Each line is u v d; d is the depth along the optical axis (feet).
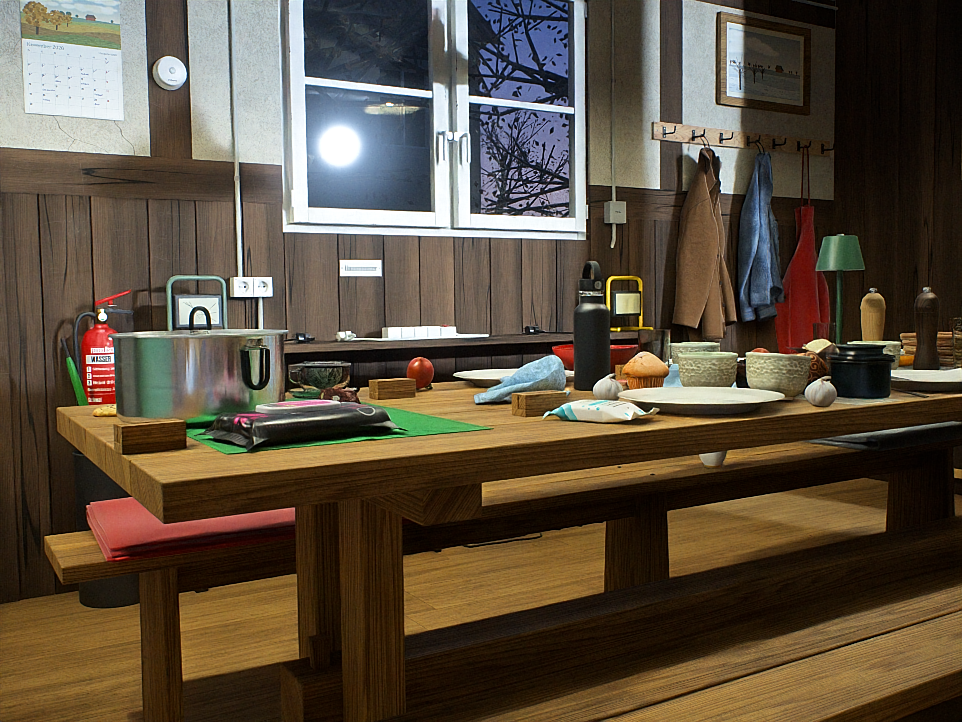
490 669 5.370
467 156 12.185
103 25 10.003
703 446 4.477
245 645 8.486
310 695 4.809
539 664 5.547
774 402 5.315
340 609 5.261
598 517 8.345
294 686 4.890
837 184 16.037
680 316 14.001
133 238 10.286
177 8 10.391
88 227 10.047
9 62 9.578
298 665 5.038
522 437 4.105
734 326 15.073
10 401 9.694
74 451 9.773
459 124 12.256
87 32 9.926
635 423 4.511
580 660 5.704
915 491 10.815
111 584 9.557
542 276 13.102
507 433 4.234
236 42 10.753
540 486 7.947
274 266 11.118
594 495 7.794
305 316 11.349
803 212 15.357
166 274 10.487
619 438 4.209
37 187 9.767
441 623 8.993
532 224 12.924
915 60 14.699
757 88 14.995
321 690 4.839
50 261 9.872
